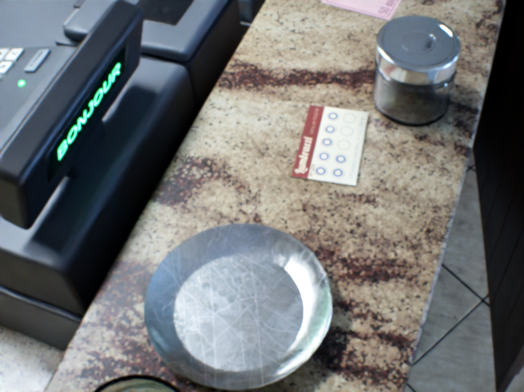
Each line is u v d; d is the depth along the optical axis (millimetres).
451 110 650
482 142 1711
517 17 1353
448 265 1834
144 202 698
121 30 602
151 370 517
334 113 653
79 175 633
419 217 582
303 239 577
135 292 557
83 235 601
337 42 713
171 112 703
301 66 695
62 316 651
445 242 567
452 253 1855
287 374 490
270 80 686
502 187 1483
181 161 633
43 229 603
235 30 809
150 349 527
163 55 717
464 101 656
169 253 555
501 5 737
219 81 691
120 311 548
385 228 578
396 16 733
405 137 634
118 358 524
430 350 1698
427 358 1685
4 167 513
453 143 626
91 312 549
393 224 580
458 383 1641
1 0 900
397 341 518
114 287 561
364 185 605
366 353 514
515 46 1374
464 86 667
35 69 735
